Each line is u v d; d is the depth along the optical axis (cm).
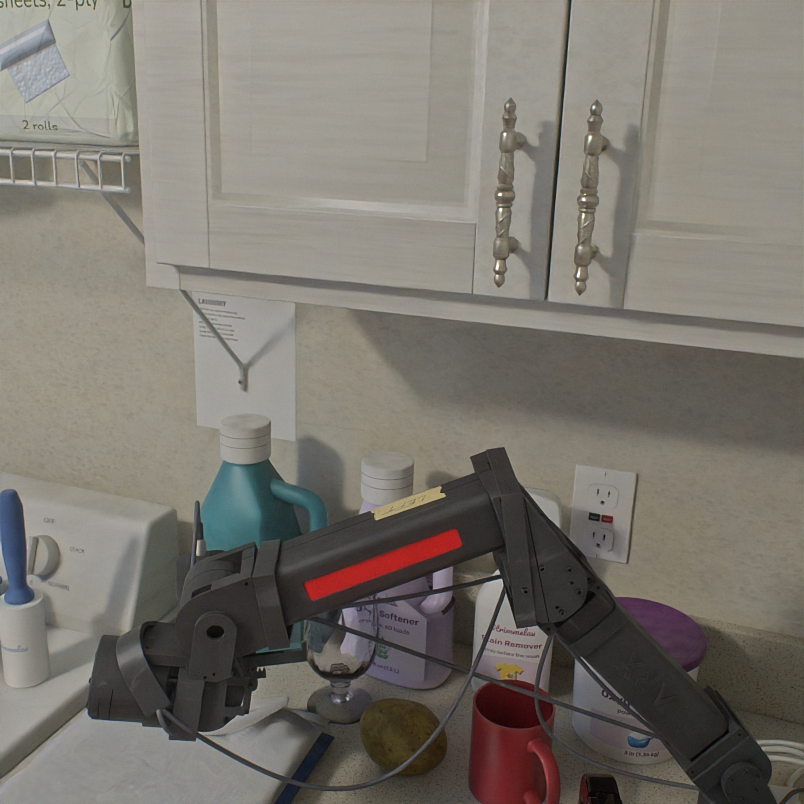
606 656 72.3
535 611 68.4
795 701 101.8
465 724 100.5
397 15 67.3
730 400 97.7
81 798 83.5
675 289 65.1
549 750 84.2
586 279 64.2
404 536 67.0
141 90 78.8
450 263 70.7
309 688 106.0
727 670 103.7
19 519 98.9
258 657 81.2
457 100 67.8
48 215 123.9
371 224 72.2
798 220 61.7
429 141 69.0
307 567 66.8
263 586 66.1
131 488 131.6
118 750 90.0
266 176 75.1
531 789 87.2
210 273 81.2
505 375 106.2
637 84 62.4
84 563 114.8
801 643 100.1
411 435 112.7
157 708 67.6
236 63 73.3
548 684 104.7
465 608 114.1
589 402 103.4
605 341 100.9
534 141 65.9
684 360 98.3
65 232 123.7
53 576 116.1
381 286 75.5
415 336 109.0
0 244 128.3
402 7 67.0
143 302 122.1
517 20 64.1
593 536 107.5
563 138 65.1
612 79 62.9
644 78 62.1
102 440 131.1
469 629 114.7
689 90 61.8
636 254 65.4
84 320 126.5
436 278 71.4
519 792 86.9
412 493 105.4
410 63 67.9
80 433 132.3
